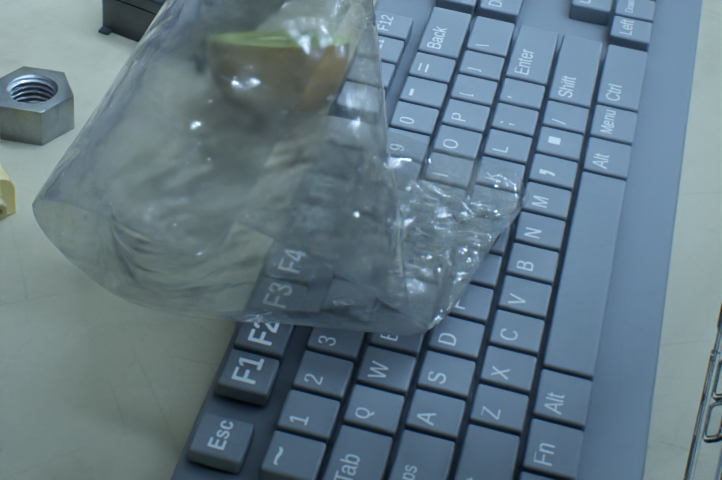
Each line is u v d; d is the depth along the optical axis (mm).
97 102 747
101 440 582
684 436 595
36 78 734
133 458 576
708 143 739
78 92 752
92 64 771
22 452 577
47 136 719
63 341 622
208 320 634
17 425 587
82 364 612
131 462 575
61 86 727
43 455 576
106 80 761
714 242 683
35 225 676
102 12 791
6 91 722
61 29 794
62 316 633
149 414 593
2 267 654
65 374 608
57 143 721
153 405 597
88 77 762
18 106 713
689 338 636
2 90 723
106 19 791
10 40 785
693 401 609
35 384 603
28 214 681
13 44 782
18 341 621
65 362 613
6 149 716
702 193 710
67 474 569
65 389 602
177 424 590
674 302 652
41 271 653
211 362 616
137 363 614
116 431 586
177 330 629
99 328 628
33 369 609
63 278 650
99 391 602
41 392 600
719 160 729
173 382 607
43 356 615
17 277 650
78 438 583
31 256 660
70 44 784
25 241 667
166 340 624
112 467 573
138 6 777
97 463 574
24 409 593
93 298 642
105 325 630
